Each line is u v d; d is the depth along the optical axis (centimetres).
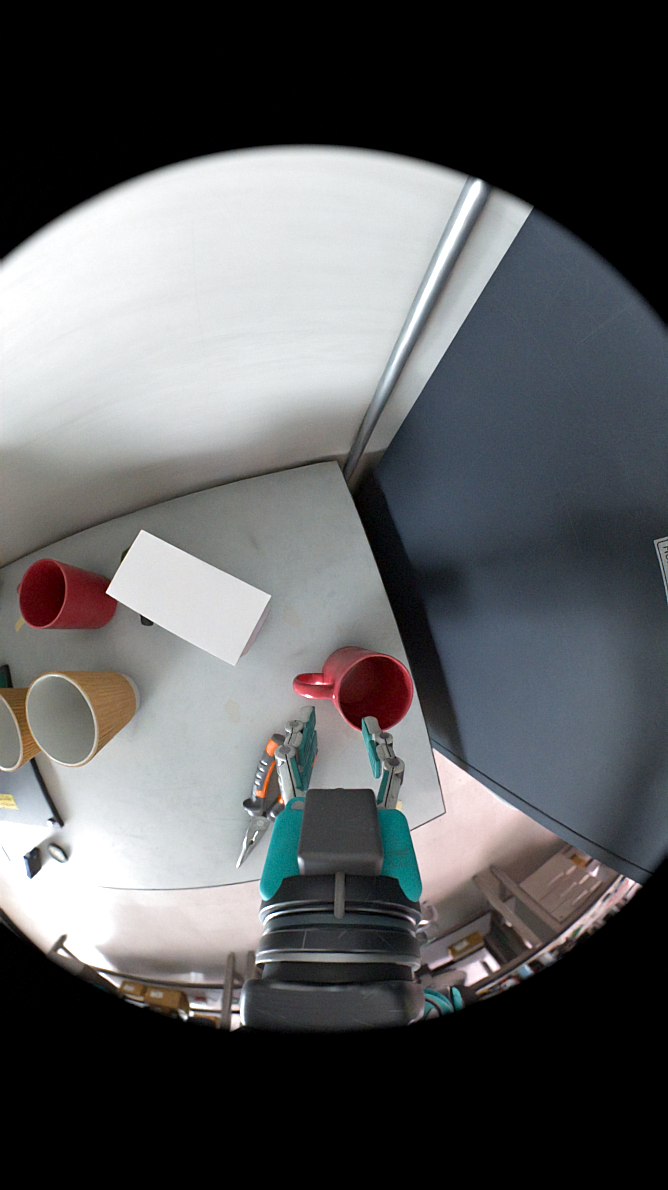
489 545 22.0
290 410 26.3
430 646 37.8
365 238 9.0
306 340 17.8
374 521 44.6
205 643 18.9
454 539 26.7
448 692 35.5
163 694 30.2
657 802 5.9
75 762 18.3
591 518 11.9
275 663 32.3
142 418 20.5
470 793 117.0
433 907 94.0
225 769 29.5
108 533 32.5
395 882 6.4
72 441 18.9
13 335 7.1
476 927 81.0
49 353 10.2
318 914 5.4
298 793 12.6
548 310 7.7
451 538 27.1
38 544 31.2
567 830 14.2
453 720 35.4
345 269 11.6
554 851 112.8
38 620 22.5
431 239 8.6
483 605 24.9
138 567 19.2
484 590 24.3
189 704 30.4
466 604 27.6
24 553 31.3
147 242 6.4
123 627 30.9
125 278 8.2
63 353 10.9
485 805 116.4
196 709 30.4
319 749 31.1
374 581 35.1
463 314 15.8
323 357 20.1
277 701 31.6
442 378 19.6
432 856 108.7
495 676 25.1
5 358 8.1
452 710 35.2
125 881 24.0
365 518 47.9
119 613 31.1
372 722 20.1
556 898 55.9
